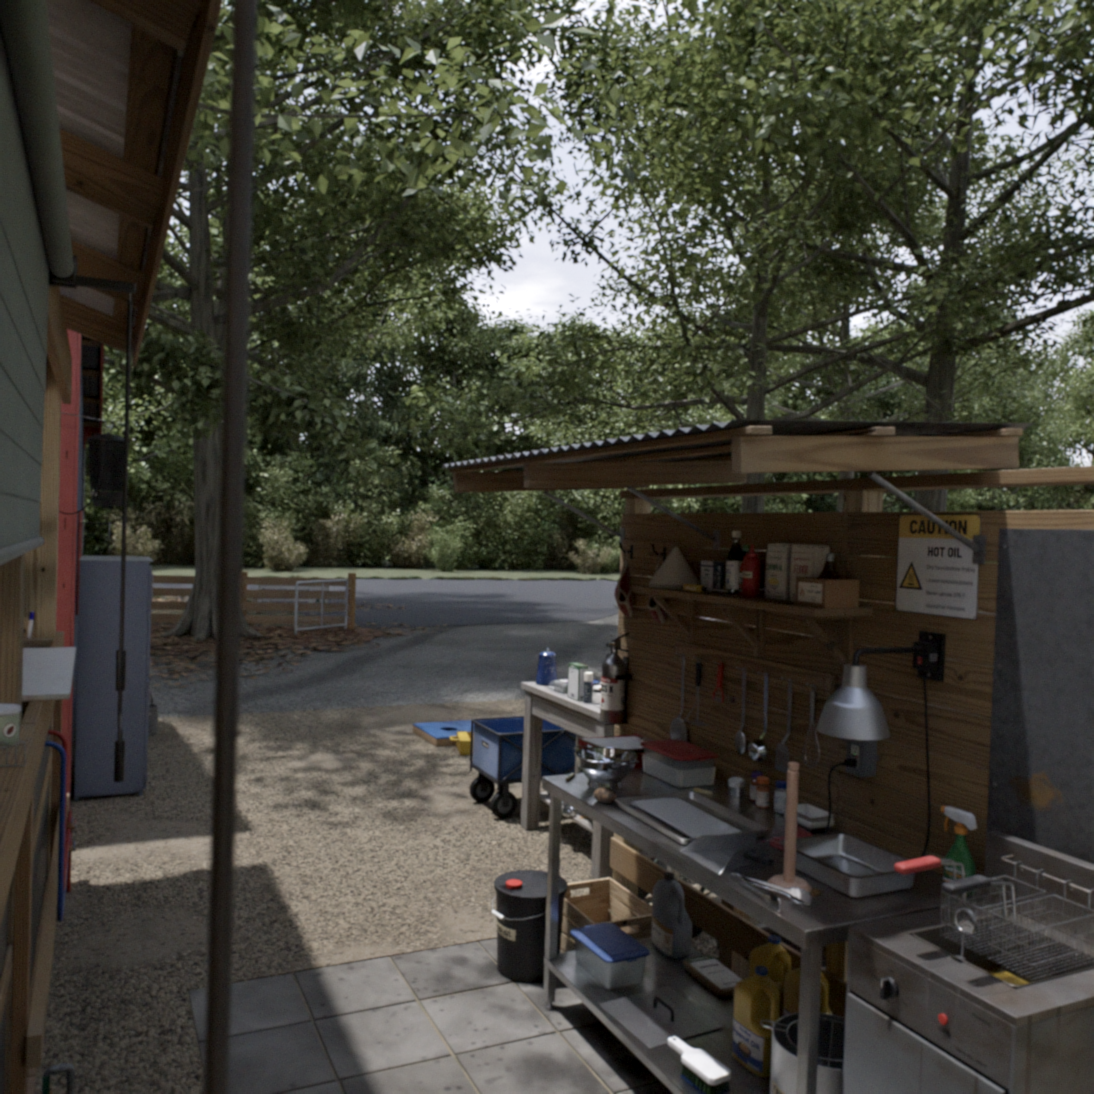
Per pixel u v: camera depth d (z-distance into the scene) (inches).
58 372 151.75
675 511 1775.91
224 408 18.38
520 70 590.10
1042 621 96.56
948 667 107.20
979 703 103.33
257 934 165.87
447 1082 123.25
